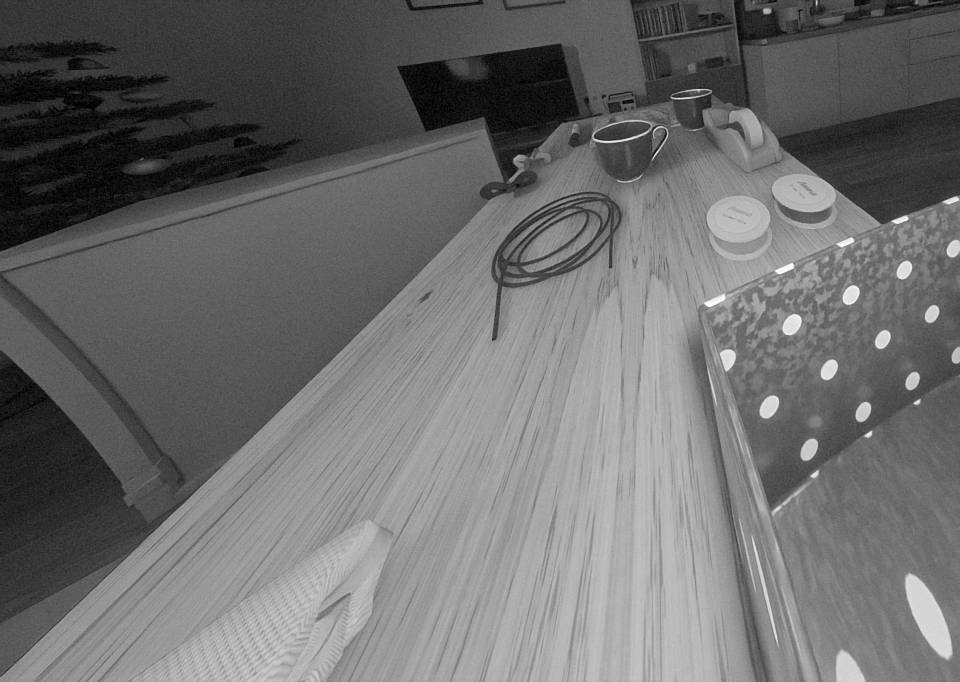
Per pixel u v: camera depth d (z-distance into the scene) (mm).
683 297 208
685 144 479
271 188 933
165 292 891
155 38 1777
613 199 349
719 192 326
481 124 1312
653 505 129
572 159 496
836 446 130
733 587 113
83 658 148
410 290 269
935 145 1898
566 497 136
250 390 985
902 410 140
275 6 1815
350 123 1988
